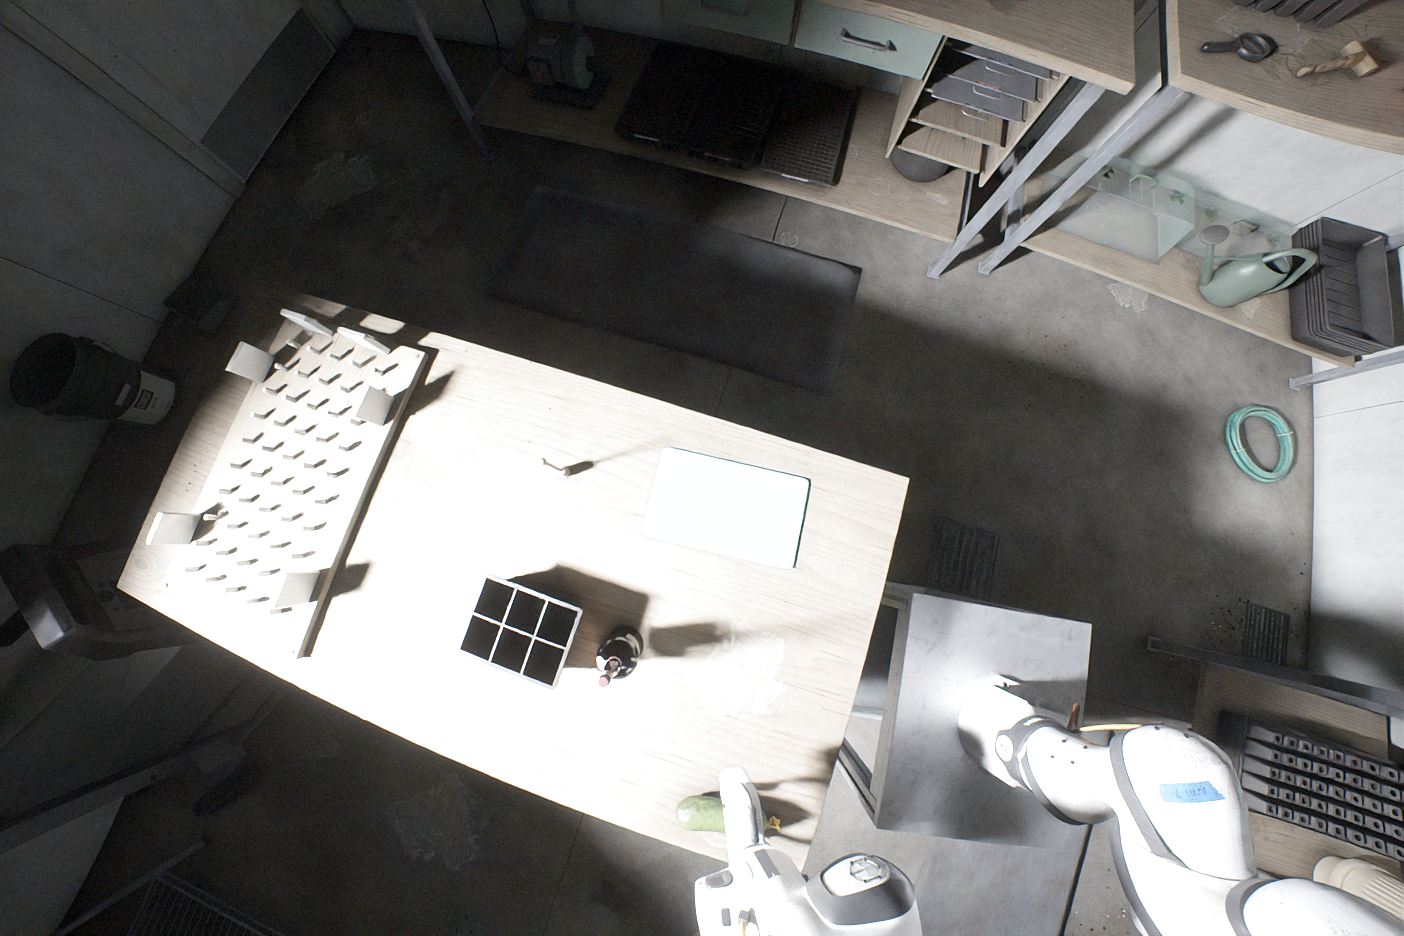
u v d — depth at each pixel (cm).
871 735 134.2
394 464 72.5
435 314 166.3
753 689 64.7
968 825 67.9
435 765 133.7
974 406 155.8
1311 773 103.9
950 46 100.7
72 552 72.4
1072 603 141.0
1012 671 72.9
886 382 158.1
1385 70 82.1
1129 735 43.4
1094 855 123.9
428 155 182.6
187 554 68.1
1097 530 145.9
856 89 162.1
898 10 85.6
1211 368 157.9
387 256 172.2
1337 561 134.2
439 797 131.7
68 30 118.9
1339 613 129.7
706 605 67.3
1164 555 143.5
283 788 131.8
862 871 39.2
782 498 70.2
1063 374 157.9
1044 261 167.9
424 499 71.2
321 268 171.9
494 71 192.4
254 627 65.6
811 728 63.4
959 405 155.9
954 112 120.7
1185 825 35.6
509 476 71.8
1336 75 82.0
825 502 70.2
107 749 80.3
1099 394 156.2
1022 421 154.4
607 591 67.9
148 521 70.9
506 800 131.5
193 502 71.5
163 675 80.5
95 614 68.5
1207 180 146.4
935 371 158.7
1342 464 140.2
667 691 64.8
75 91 123.7
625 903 124.7
